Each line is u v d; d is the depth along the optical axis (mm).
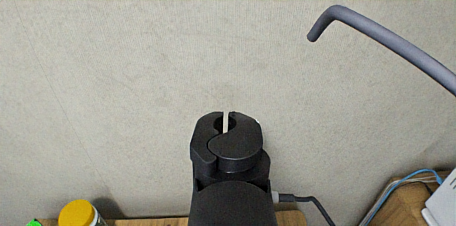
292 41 403
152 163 577
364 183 704
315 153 595
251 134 217
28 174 579
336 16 81
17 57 377
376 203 734
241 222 136
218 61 417
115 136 513
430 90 490
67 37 367
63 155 541
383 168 662
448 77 64
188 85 444
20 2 321
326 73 448
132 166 580
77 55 389
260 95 470
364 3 366
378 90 481
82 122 482
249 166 188
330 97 485
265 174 188
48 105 448
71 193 640
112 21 359
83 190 633
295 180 663
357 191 730
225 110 488
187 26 375
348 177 675
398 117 536
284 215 655
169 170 598
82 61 397
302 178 660
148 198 673
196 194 175
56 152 533
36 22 345
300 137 554
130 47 389
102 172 588
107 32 369
